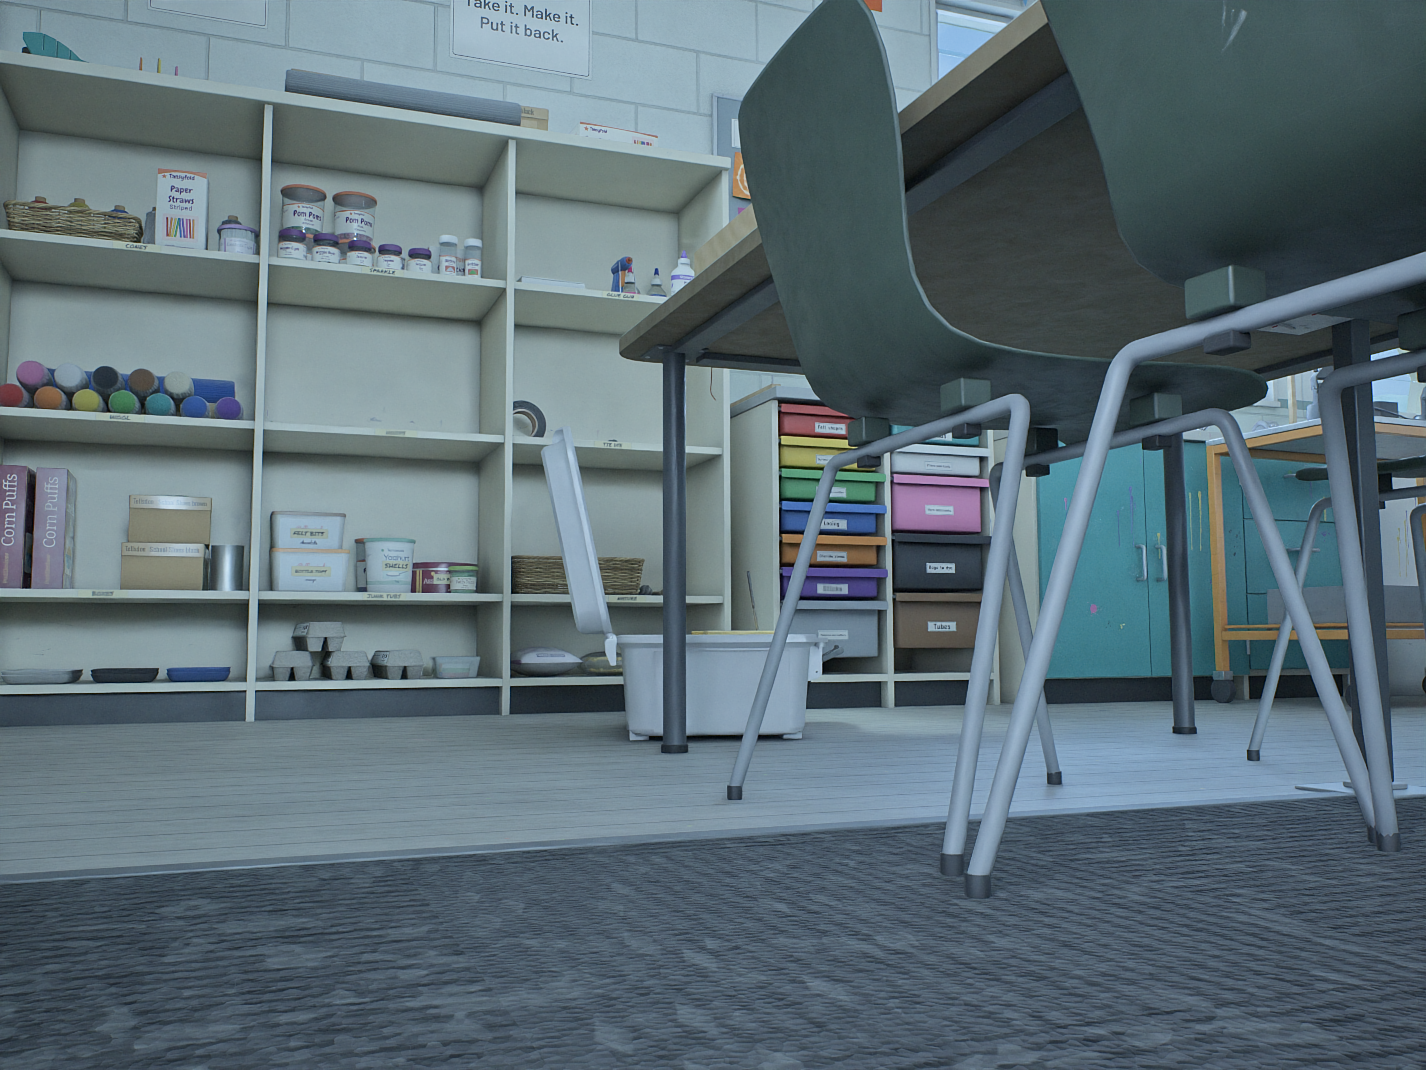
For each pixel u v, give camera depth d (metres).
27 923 0.769
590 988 0.619
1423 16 0.602
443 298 3.221
